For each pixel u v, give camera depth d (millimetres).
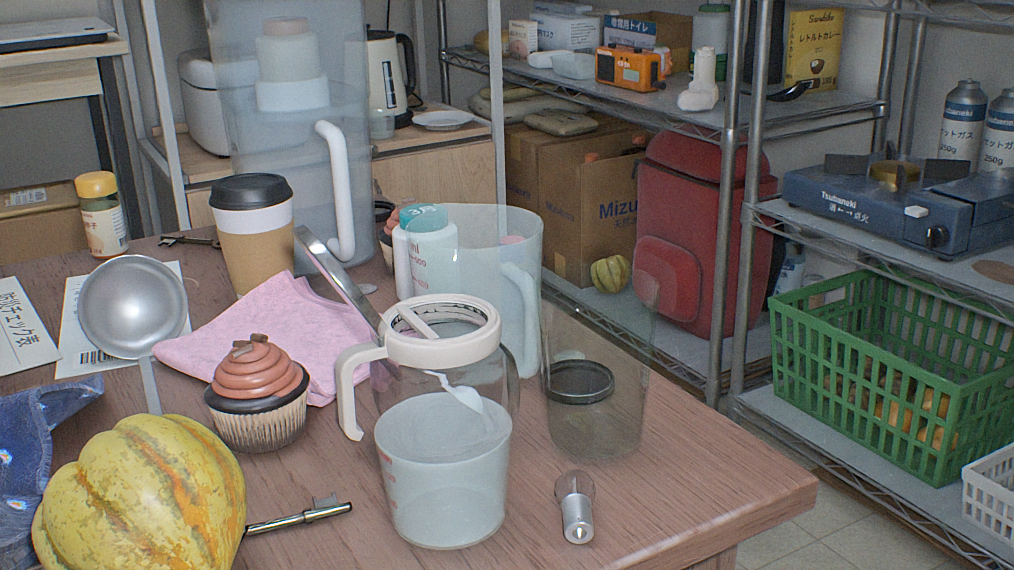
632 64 1910
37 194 1888
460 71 2633
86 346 711
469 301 579
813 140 2017
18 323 752
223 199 717
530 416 601
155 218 2312
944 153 1625
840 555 1506
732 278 1897
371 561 474
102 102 2190
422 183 2175
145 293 712
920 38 1689
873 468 1700
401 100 2217
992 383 1401
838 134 1953
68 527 393
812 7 1938
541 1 2567
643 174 2009
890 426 1508
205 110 1967
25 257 1816
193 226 1939
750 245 1639
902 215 1380
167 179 1931
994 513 1333
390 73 2177
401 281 760
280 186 729
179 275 842
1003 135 1522
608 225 2218
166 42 2218
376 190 2090
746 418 1734
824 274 2074
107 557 390
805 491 527
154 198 2294
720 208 1675
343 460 560
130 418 424
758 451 555
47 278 847
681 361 2093
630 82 1929
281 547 486
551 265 2344
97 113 2131
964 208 1303
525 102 2481
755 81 1530
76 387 574
